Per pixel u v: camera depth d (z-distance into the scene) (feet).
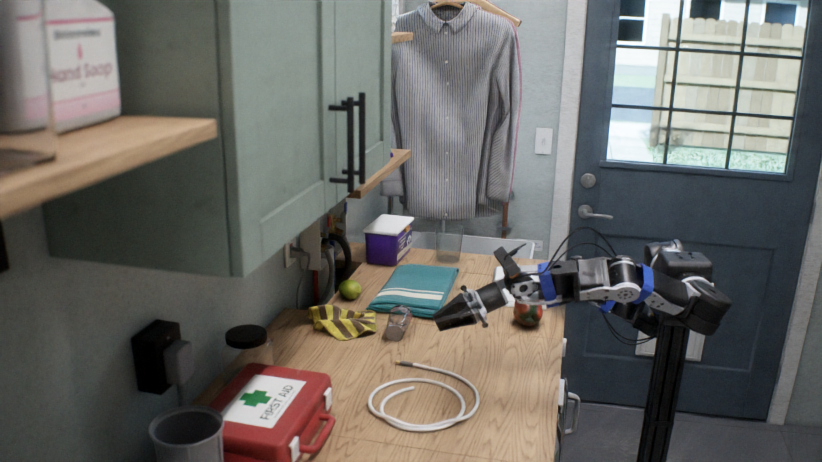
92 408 3.681
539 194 9.983
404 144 7.972
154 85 2.843
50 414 3.344
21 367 3.124
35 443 3.242
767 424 10.195
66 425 3.471
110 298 3.778
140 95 2.872
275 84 3.226
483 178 7.906
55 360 3.361
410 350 5.564
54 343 3.346
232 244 2.999
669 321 5.300
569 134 9.575
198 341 4.802
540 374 5.226
